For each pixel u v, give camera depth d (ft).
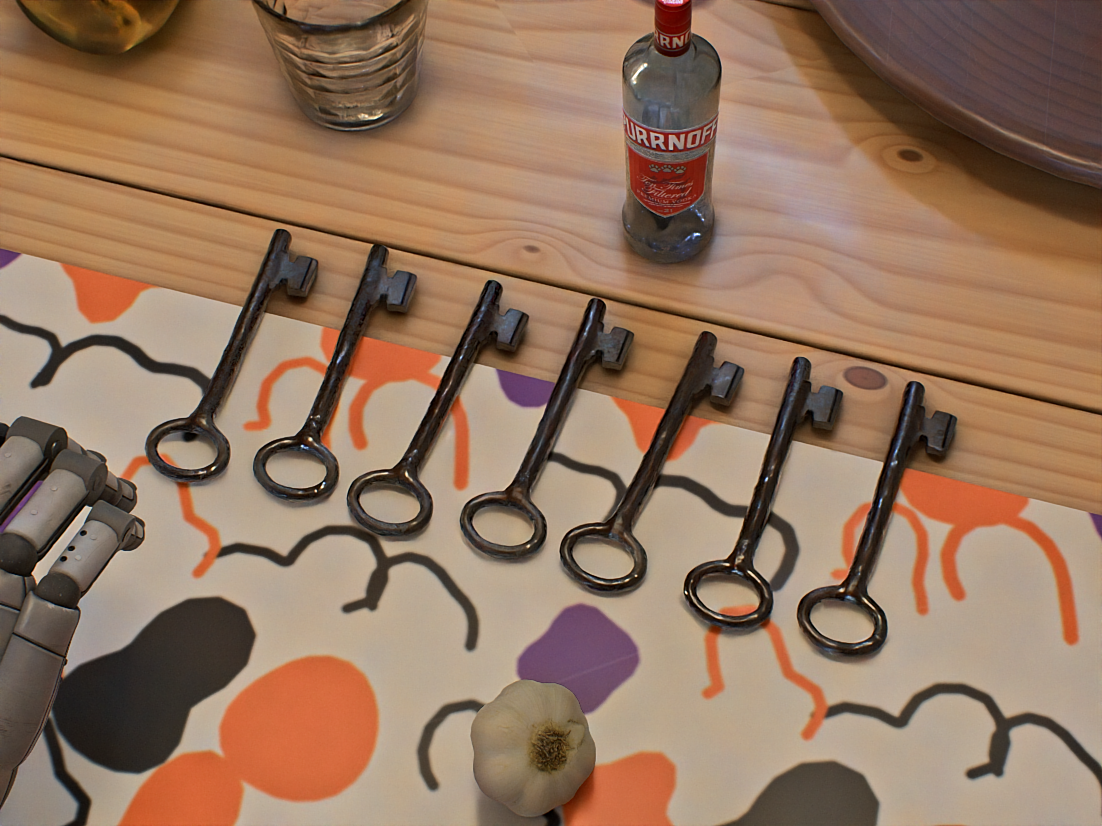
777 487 3.098
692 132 3.070
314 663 3.001
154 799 2.909
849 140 3.434
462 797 2.897
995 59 3.346
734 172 3.409
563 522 3.098
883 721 2.933
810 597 2.997
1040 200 3.365
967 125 3.297
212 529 3.110
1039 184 3.380
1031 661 2.970
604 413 3.186
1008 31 3.373
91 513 2.646
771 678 2.969
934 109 3.319
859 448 3.156
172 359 3.255
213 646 3.018
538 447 3.125
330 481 3.116
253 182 3.428
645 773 2.906
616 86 3.502
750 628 3.007
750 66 3.514
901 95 3.475
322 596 3.051
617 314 3.284
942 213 3.359
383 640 3.015
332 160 3.445
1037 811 2.864
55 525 2.618
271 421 3.196
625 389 3.218
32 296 3.319
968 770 2.895
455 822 2.880
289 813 2.893
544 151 3.441
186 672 3.000
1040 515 3.081
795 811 2.874
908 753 2.909
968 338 3.244
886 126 3.445
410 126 3.474
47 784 2.924
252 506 3.126
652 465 3.106
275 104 3.504
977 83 3.324
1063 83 3.319
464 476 3.140
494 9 3.590
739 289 3.300
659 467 3.113
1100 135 3.268
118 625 3.038
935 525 3.078
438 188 3.411
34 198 3.425
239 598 3.054
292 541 3.096
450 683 2.980
